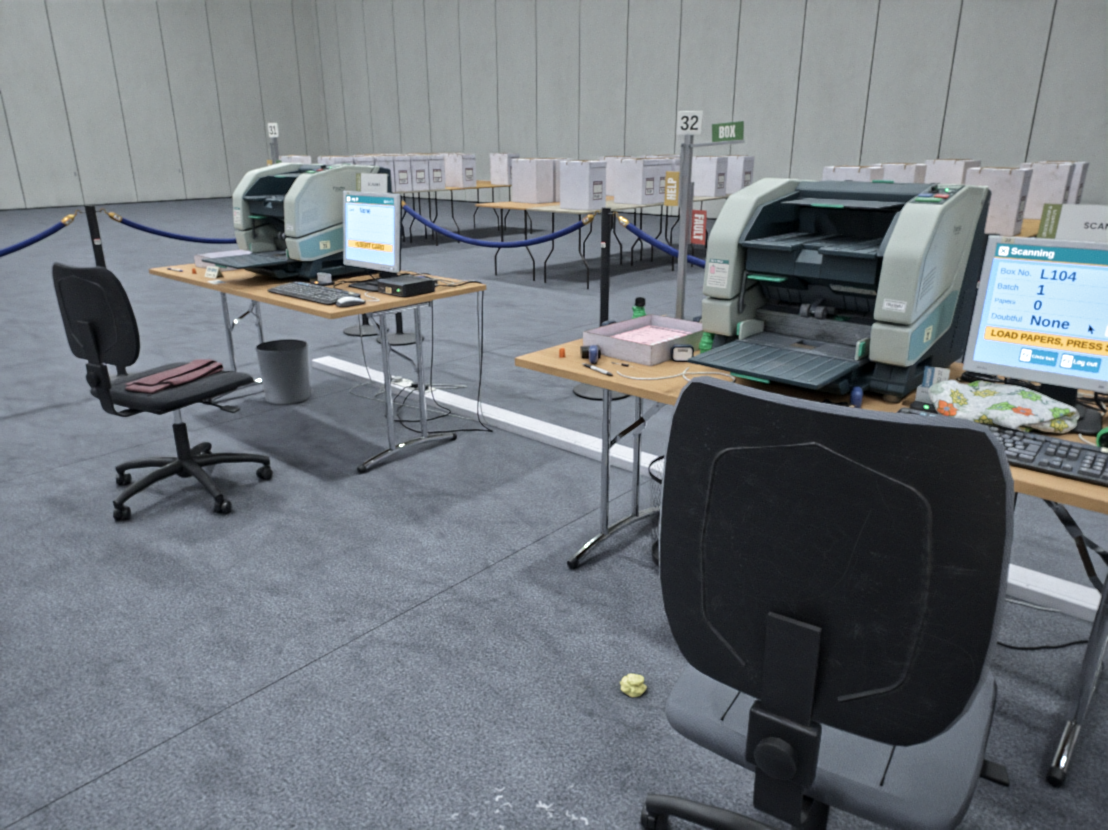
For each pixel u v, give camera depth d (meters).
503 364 4.886
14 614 2.322
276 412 4.036
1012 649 2.152
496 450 3.537
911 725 0.930
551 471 3.312
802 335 2.085
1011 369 1.792
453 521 2.881
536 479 3.234
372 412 4.033
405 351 5.191
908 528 0.853
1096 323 1.676
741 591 1.001
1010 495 0.804
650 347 2.186
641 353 2.214
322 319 6.120
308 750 1.803
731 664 1.037
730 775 1.729
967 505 0.817
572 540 2.742
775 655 0.974
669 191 2.587
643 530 2.811
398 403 4.169
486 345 5.337
